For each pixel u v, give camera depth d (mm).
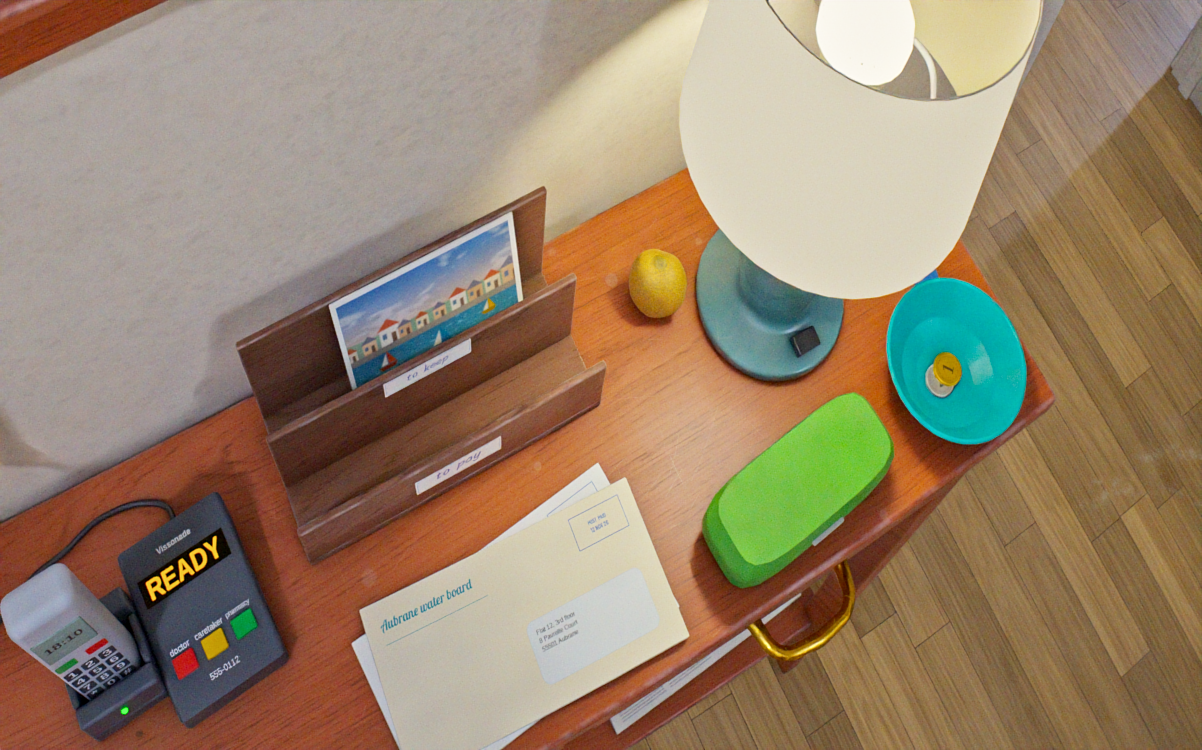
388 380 767
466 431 830
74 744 726
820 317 862
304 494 807
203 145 656
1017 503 1627
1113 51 2037
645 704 1306
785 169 617
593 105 841
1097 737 1457
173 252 711
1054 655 1516
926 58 813
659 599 774
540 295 796
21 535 795
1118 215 1865
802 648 834
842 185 600
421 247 859
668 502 813
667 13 804
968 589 1567
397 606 771
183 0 571
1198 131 1951
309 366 812
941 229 637
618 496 809
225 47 610
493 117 786
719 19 639
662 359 867
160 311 748
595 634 762
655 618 767
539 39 750
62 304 690
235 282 769
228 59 618
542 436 832
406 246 847
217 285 760
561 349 862
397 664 752
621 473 824
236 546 765
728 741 1475
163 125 627
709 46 658
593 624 766
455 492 817
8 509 825
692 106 694
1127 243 1839
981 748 1459
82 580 781
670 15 808
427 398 818
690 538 800
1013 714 1479
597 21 768
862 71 631
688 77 711
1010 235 1847
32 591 607
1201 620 1528
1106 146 1934
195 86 619
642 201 933
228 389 863
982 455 829
